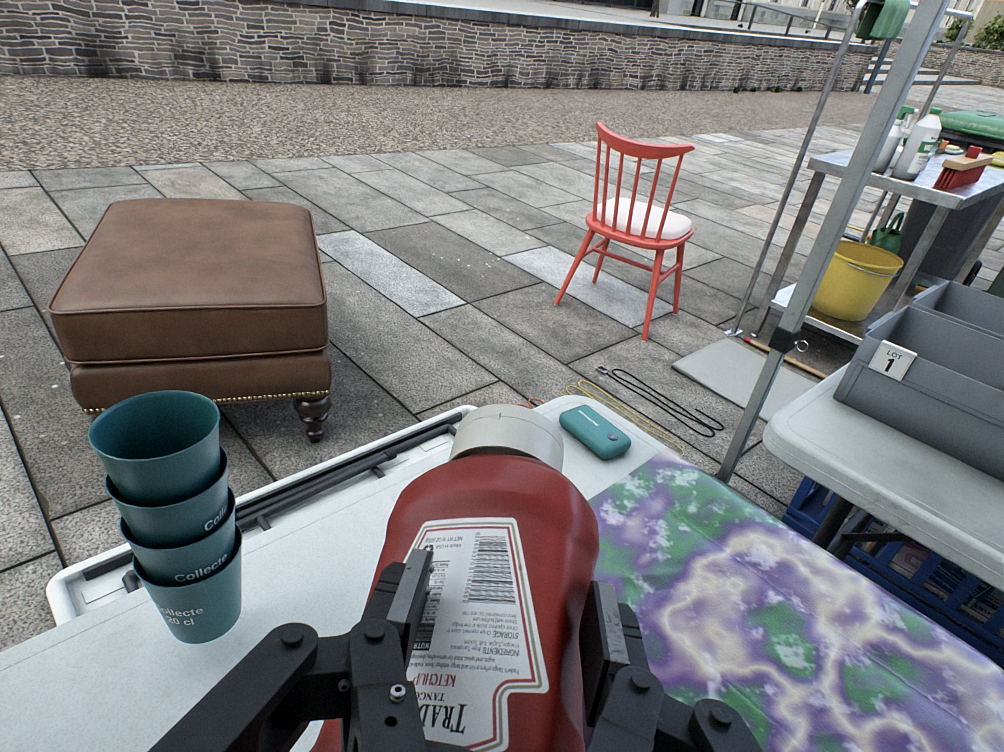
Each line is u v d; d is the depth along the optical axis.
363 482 1.727
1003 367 0.982
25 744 0.454
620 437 0.805
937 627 0.631
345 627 0.558
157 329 1.470
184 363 1.557
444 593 0.195
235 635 0.540
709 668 0.565
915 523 0.795
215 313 1.494
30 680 0.491
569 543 0.202
